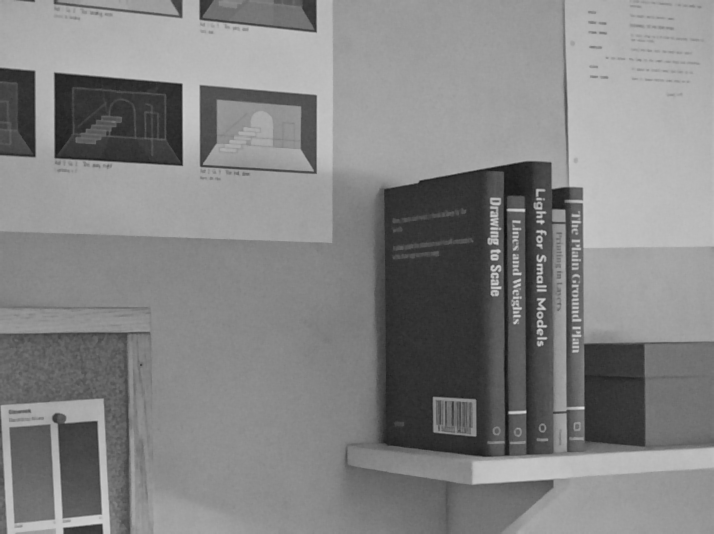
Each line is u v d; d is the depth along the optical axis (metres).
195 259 1.370
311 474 1.430
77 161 1.314
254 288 1.398
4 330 1.272
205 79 1.368
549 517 1.560
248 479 1.400
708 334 1.652
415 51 1.471
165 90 1.351
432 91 1.481
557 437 1.322
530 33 1.533
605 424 1.432
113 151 1.329
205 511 1.380
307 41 1.415
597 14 1.571
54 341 1.298
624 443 1.408
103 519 1.322
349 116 1.439
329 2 1.425
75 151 1.313
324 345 1.433
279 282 1.409
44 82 1.299
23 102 1.291
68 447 1.305
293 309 1.417
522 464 1.276
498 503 1.418
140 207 1.341
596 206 1.577
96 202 1.323
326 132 1.427
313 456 1.431
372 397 1.459
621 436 1.412
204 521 1.380
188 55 1.360
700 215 1.642
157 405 1.356
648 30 1.602
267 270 1.403
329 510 1.440
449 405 1.336
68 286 1.315
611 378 1.423
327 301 1.433
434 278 1.353
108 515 1.324
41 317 1.286
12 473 1.283
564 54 1.554
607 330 1.588
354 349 1.448
